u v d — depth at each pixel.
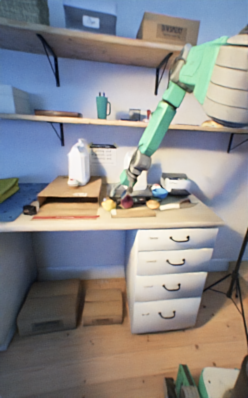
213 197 1.534
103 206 0.901
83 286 1.562
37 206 0.938
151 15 0.819
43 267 1.548
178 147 1.343
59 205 0.962
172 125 0.992
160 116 0.631
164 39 0.858
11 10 0.776
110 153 1.289
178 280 1.009
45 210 0.896
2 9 0.773
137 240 0.903
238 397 0.560
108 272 1.638
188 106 1.252
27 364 1.049
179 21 0.845
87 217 0.852
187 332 1.255
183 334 1.241
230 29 1.131
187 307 1.099
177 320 1.128
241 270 1.669
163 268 0.963
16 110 0.905
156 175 1.396
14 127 1.153
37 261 1.519
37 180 1.287
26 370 1.025
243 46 0.245
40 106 1.132
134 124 0.963
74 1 0.781
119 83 1.147
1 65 1.039
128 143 1.284
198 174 1.441
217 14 1.096
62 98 1.133
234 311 1.426
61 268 1.564
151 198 1.141
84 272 1.602
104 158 1.296
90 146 1.254
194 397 0.703
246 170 1.488
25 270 1.307
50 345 1.137
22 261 1.261
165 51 0.890
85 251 1.548
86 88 1.132
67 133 1.207
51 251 1.503
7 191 1.010
